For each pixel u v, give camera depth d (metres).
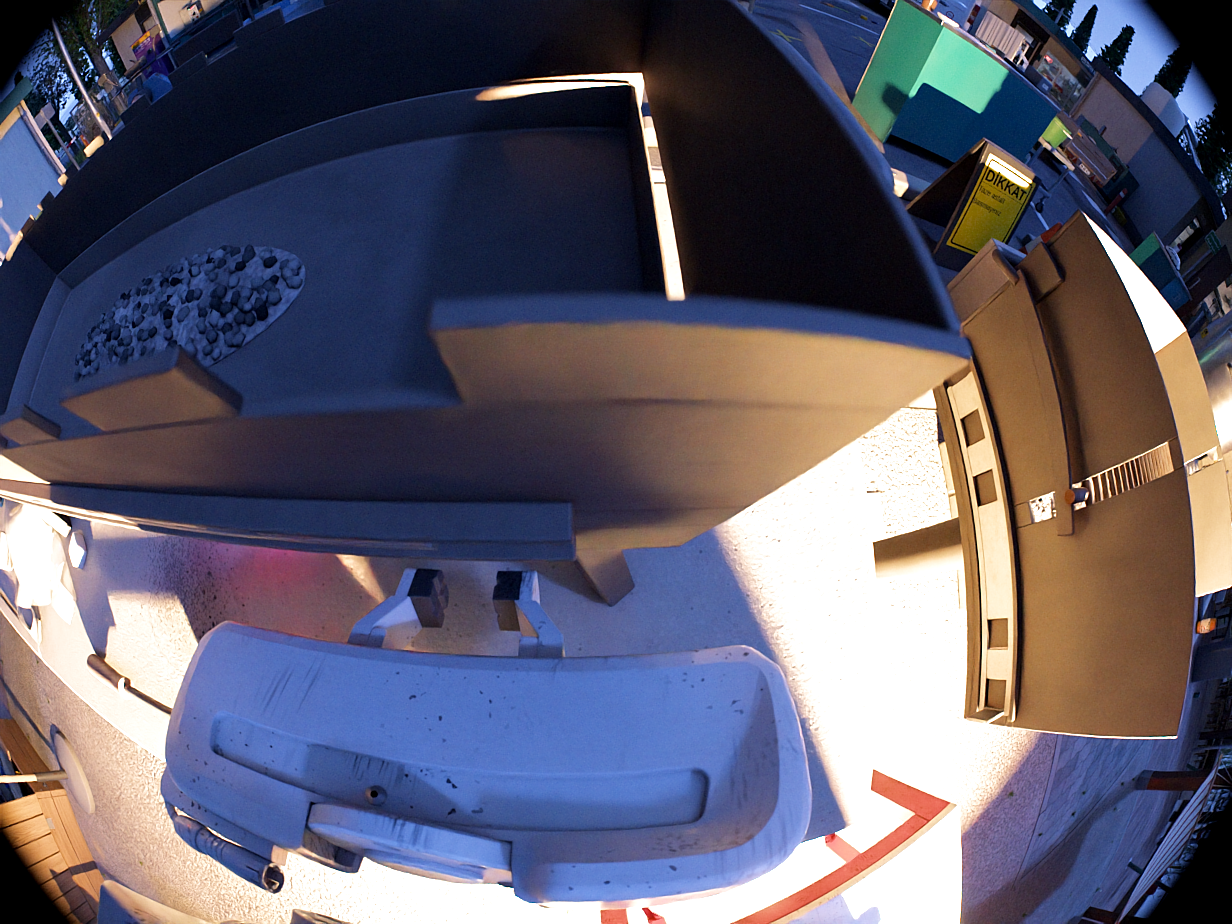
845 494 0.295
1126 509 0.151
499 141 0.236
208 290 0.176
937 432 1.218
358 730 0.093
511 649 0.255
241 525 0.080
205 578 0.247
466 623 0.258
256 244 0.208
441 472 0.066
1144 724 0.078
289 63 0.144
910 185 1.506
